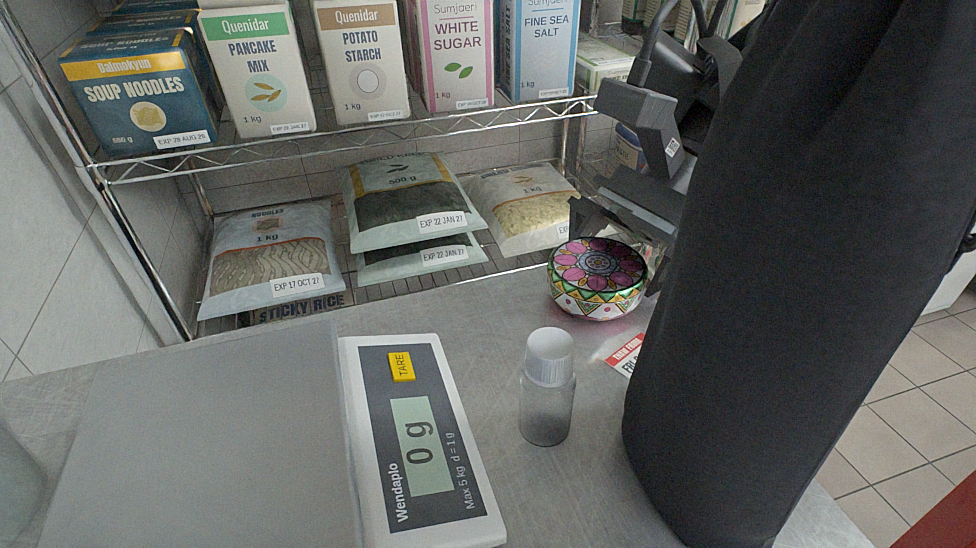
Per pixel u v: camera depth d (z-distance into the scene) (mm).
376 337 398
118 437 305
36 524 322
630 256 462
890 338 185
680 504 295
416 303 478
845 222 167
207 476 284
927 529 743
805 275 184
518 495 331
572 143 1533
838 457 1353
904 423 1431
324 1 708
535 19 795
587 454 354
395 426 334
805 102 172
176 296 1085
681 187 441
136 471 288
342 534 259
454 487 308
